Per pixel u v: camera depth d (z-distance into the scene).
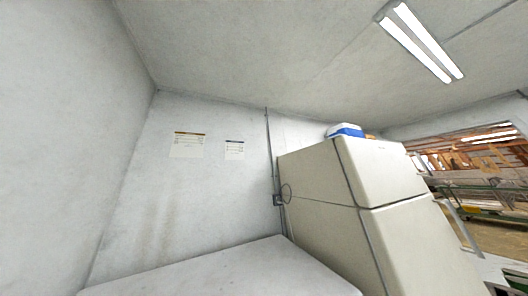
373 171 0.608
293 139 1.456
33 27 0.324
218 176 0.961
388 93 1.343
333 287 0.438
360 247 0.514
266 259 0.608
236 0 0.580
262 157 1.189
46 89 0.361
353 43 0.803
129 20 0.630
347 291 0.420
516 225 2.130
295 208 0.898
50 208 0.398
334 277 0.480
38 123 0.351
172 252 0.701
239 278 0.501
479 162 3.962
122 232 0.658
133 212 0.703
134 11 0.598
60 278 0.447
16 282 0.339
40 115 0.354
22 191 0.333
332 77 1.076
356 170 0.559
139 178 0.772
